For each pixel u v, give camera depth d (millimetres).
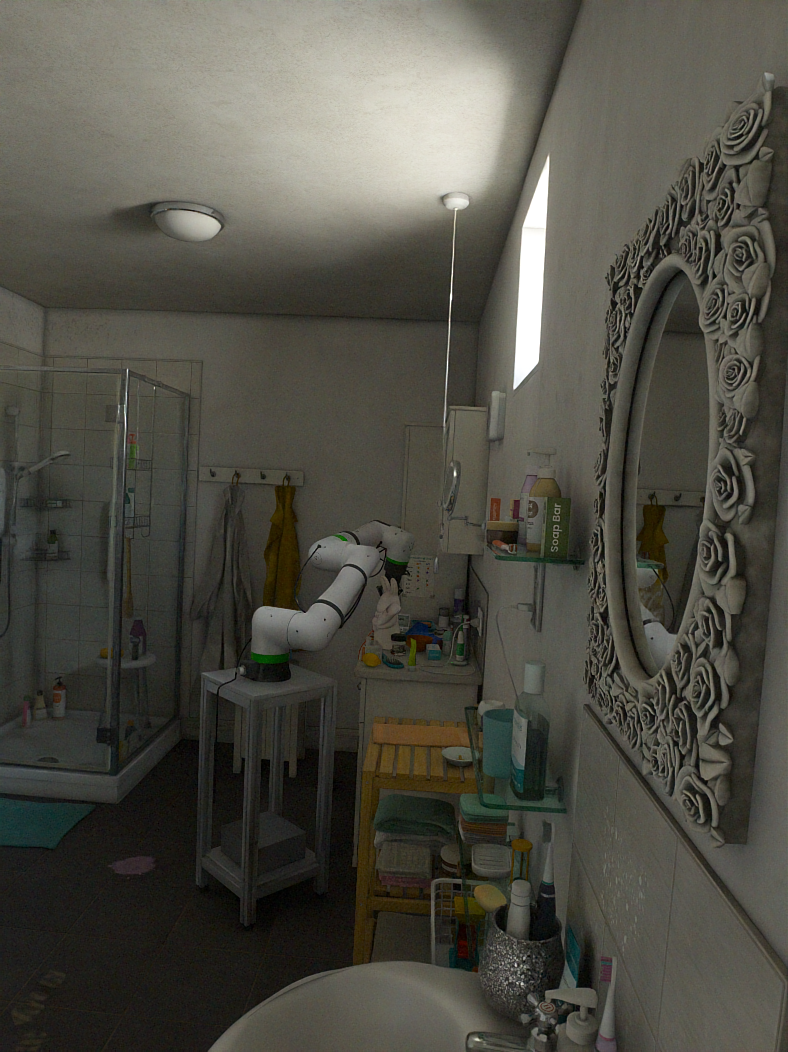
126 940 2318
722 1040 507
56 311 4122
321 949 2336
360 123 1853
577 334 1245
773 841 476
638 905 720
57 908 2463
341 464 4086
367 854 1849
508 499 2161
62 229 2768
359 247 2843
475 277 3163
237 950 2305
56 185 2336
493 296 3117
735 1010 492
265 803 3411
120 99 1774
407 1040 958
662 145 802
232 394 4096
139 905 2518
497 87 1648
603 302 1061
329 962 2272
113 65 1621
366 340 4045
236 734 3735
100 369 3225
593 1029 747
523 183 2167
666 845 653
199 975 2171
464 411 2920
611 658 803
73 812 3167
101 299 3878
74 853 2840
